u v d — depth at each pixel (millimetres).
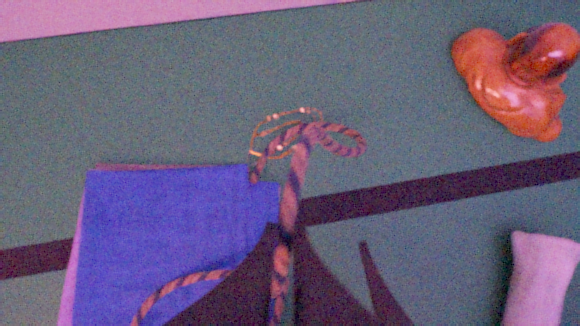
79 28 428
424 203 422
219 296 126
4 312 379
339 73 444
